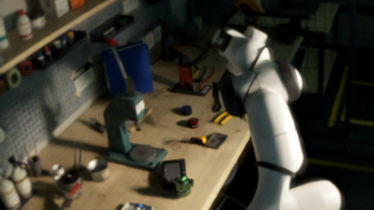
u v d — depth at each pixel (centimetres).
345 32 436.4
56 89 188.4
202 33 281.1
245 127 186.1
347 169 290.5
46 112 184.3
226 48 135.0
